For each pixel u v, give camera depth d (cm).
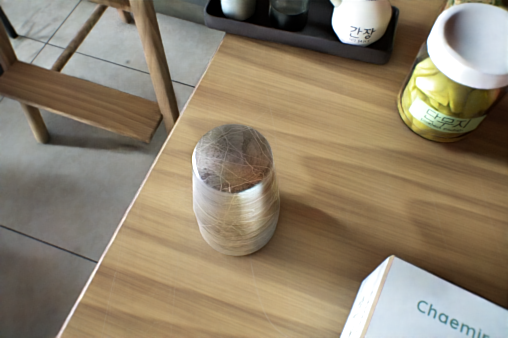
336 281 35.9
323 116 44.0
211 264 36.5
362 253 37.1
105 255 36.8
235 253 36.4
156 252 37.0
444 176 40.7
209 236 34.5
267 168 28.0
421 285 27.4
